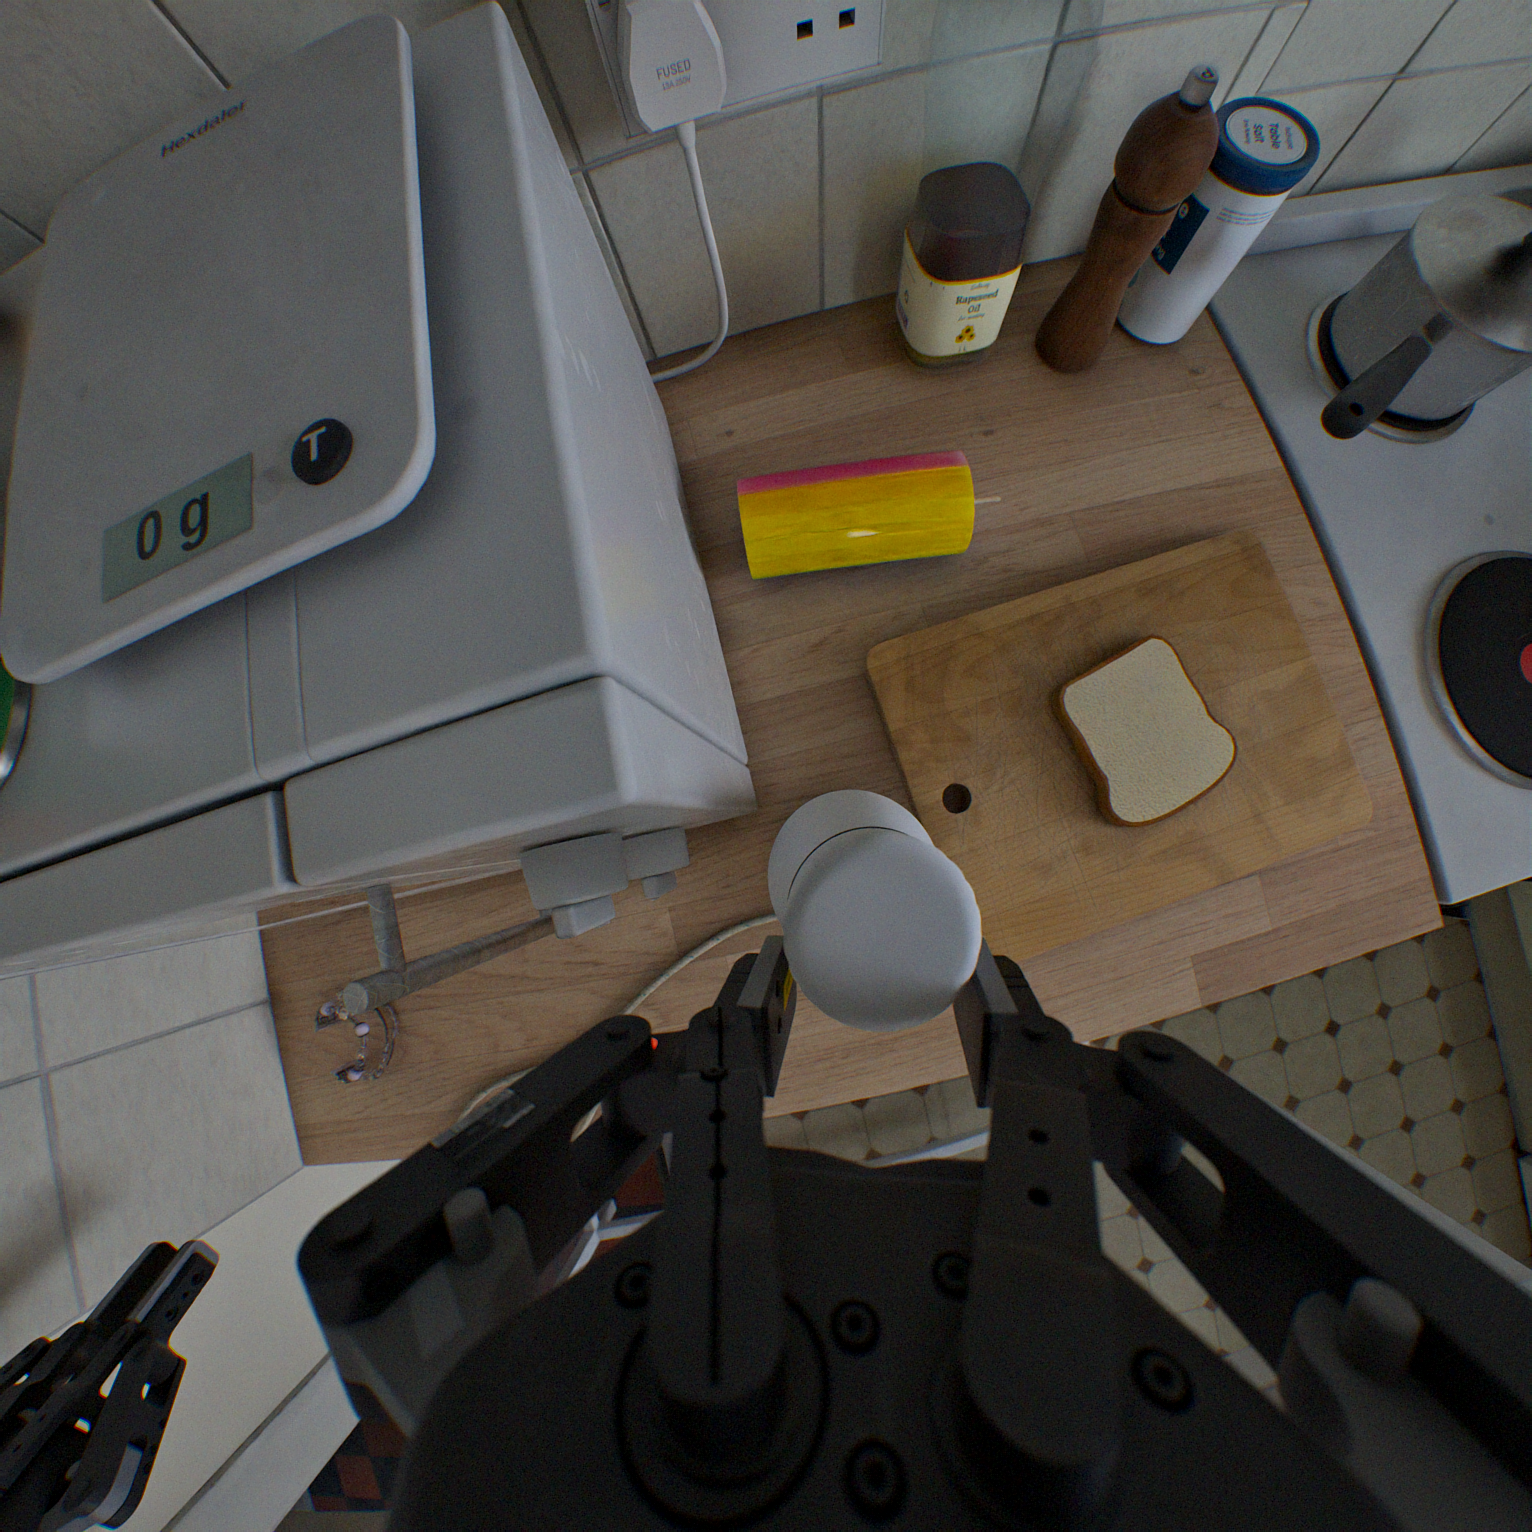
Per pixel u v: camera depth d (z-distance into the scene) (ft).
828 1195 0.190
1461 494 1.066
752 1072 0.243
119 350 0.431
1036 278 1.261
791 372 1.314
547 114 0.771
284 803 0.438
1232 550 1.075
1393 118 0.940
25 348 0.548
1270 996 3.585
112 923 0.438
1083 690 1.050
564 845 0.566
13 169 0.601
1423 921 1.002
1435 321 0.886
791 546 1.075
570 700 0.397
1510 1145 3.197
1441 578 1.057
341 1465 4.069
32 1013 0.838
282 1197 1.201
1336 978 3.527
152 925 0.436
